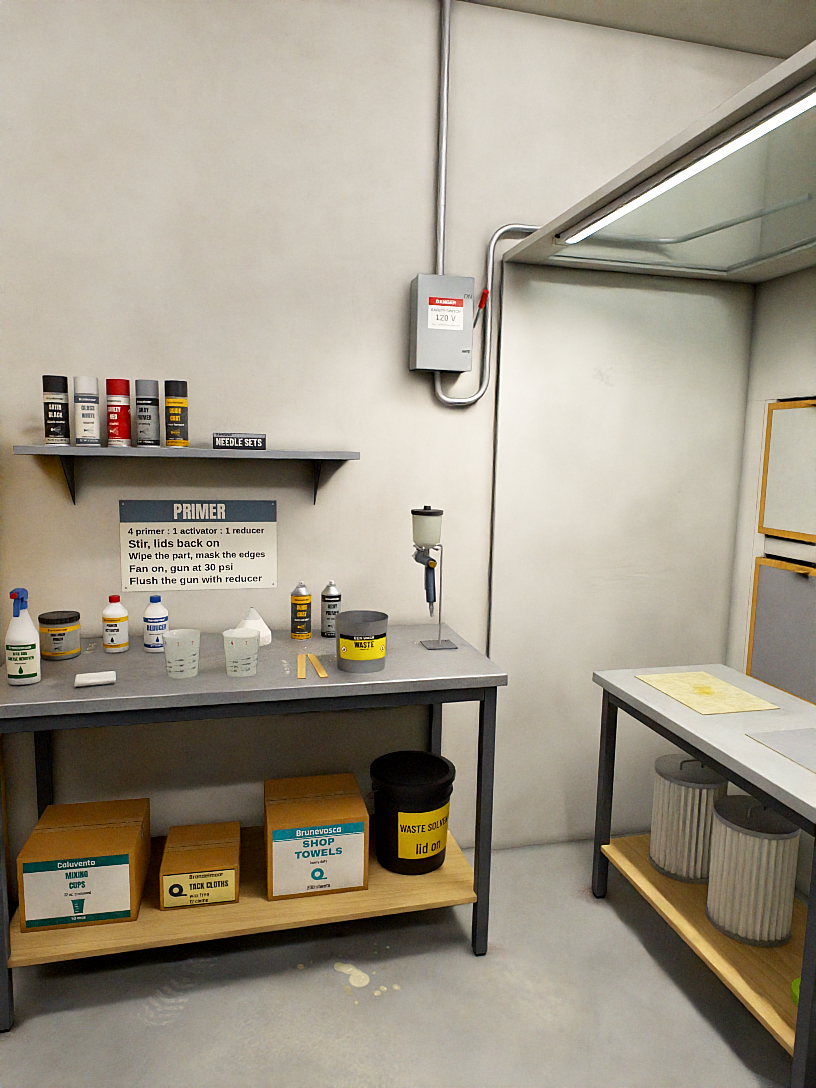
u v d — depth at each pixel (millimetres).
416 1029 1940
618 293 2636
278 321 2398
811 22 2484
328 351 2450
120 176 2228
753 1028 1966
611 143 2596
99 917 2027
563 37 2504
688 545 2848
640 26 2527
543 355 2597
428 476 2594
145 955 2200
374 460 2538
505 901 2498
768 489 2684
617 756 2897
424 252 2485
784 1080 1804
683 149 1561
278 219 2356
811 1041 1603
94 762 2442
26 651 1894
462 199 2493
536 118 2518
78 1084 1753
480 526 2667
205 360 2359
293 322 2410
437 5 2388
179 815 2536
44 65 2141
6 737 2363
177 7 2205
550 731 2807
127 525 2366
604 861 2506
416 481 2585
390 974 2141
